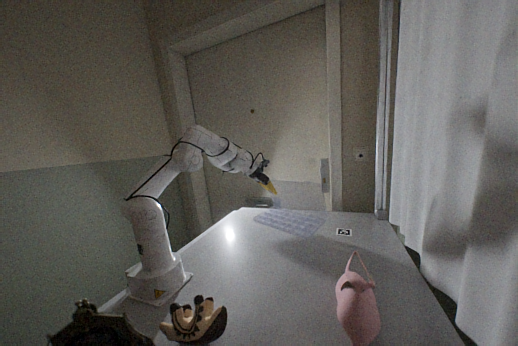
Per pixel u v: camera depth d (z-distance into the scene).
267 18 1.091
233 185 1.534
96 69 1.039
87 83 1.000
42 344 0.835
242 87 1.314
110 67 1.103
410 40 0.606
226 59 1.312
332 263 0.584
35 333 0.817
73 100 0.946
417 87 0.533
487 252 0.301
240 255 0.678
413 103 0.598
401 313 0.402
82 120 0.978
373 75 0.894
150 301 0.499
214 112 1.446
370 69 0.893
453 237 0.405
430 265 0.466
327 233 0.771
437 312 0.396
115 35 1.130
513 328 0.250
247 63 1.262
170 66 1.307
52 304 0.866
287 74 1.181
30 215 0.809
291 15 1.087
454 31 0.360
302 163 1.274
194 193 1.503
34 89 0.825
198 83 1.442
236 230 0.885
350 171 1.030
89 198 1.001
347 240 0.704
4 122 0.750
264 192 1.438
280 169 1.345
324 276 0.532
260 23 1.130
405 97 0.665
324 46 1.070
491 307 0.301
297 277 0.539
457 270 0.402
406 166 0.653
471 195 0.356
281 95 1.224
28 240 0.803
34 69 0.826
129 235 1.187
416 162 0.562
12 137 0.768
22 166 0.791
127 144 1.185
